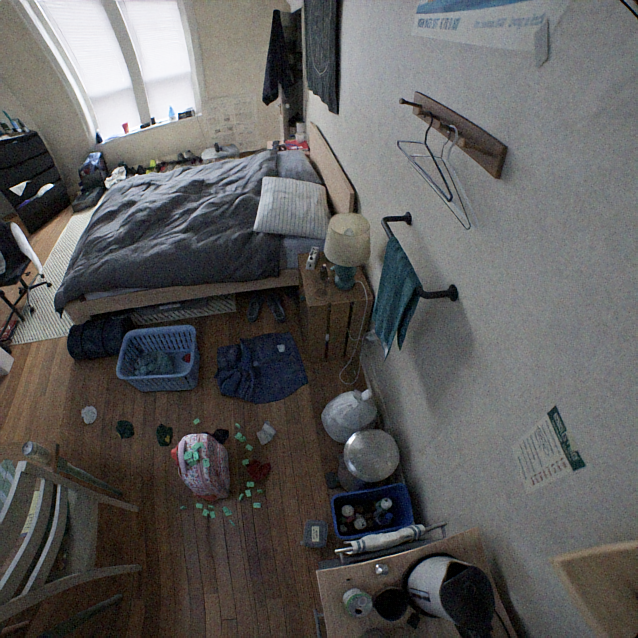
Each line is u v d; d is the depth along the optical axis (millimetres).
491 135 566
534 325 579
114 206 2293
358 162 1651
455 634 554
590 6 343
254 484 1656
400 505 1336
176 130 3839
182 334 2069
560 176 415
